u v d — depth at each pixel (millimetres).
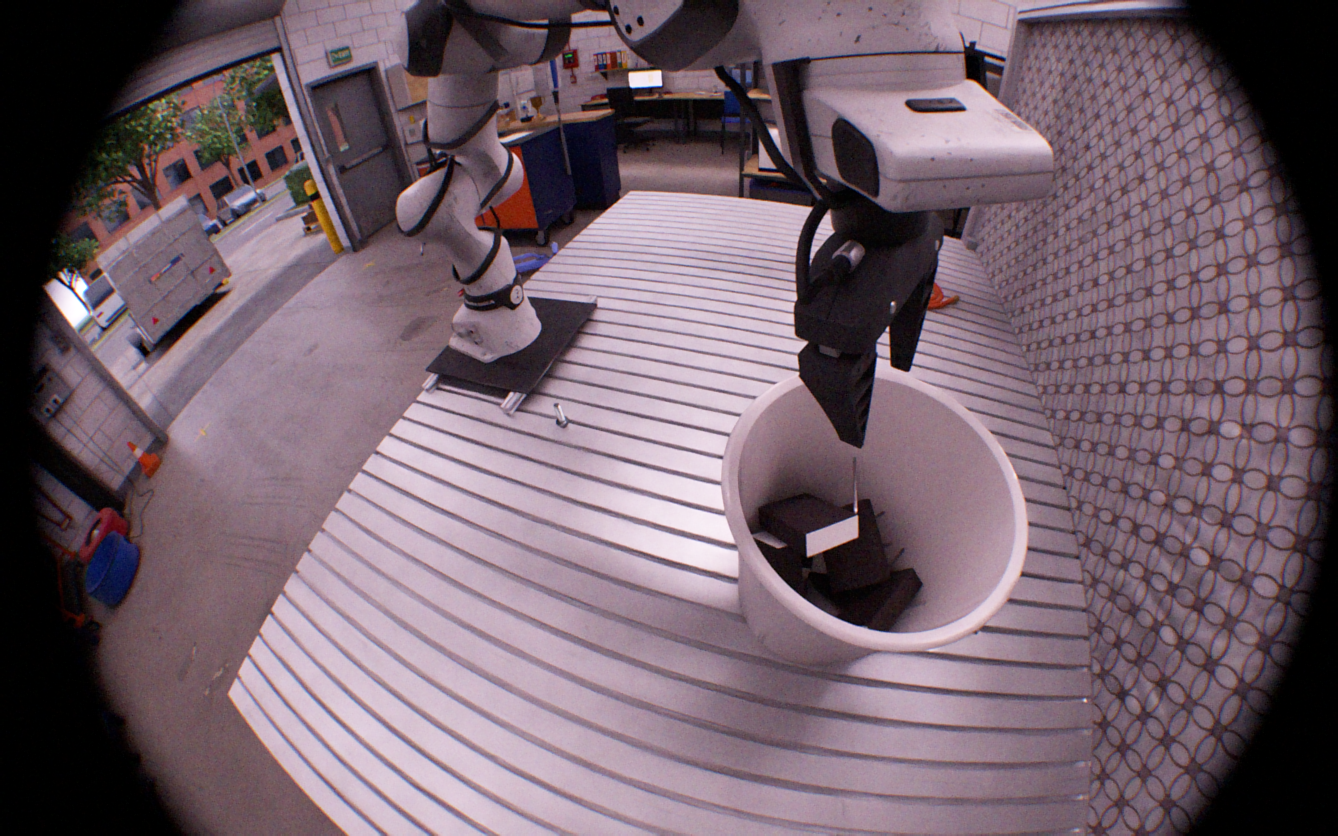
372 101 3413
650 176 4343
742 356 821
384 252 3704
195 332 3470
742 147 2706
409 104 3620
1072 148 547
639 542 575
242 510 1599
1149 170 335
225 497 1654
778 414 407
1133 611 326
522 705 426
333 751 353
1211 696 157
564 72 5408
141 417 1742
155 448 1934
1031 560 497
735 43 144
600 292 1004
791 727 402
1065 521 528
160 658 932
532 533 588
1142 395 395
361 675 428
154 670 878
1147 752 203
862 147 105
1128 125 358
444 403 778
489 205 643
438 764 368
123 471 1605
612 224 1290
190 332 3529
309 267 3936
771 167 2802
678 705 429
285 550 1460
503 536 591
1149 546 331
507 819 327
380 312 2807
